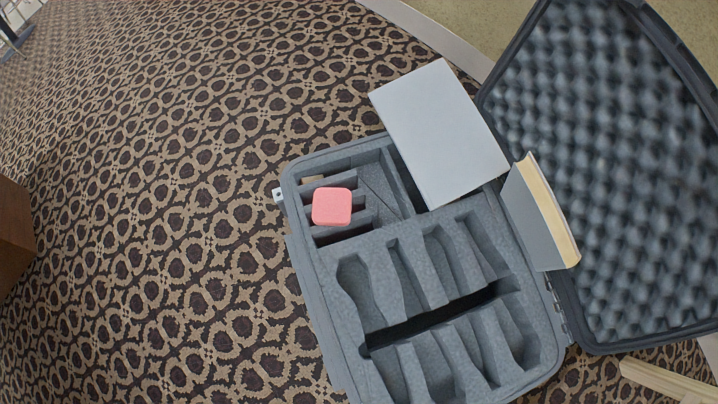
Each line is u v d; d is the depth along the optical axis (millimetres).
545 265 406
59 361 507
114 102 826
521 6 545
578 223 405
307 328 583
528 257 480
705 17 210
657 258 273
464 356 413
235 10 978
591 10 275
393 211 553
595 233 375
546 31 371
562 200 423
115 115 803
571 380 516
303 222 495
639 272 297
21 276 588
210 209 678
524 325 450
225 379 537
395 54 859
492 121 548
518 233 496
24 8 1621
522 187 386
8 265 492
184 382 528
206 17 973
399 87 531
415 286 493
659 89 236
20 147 786
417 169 513
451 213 500
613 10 245
